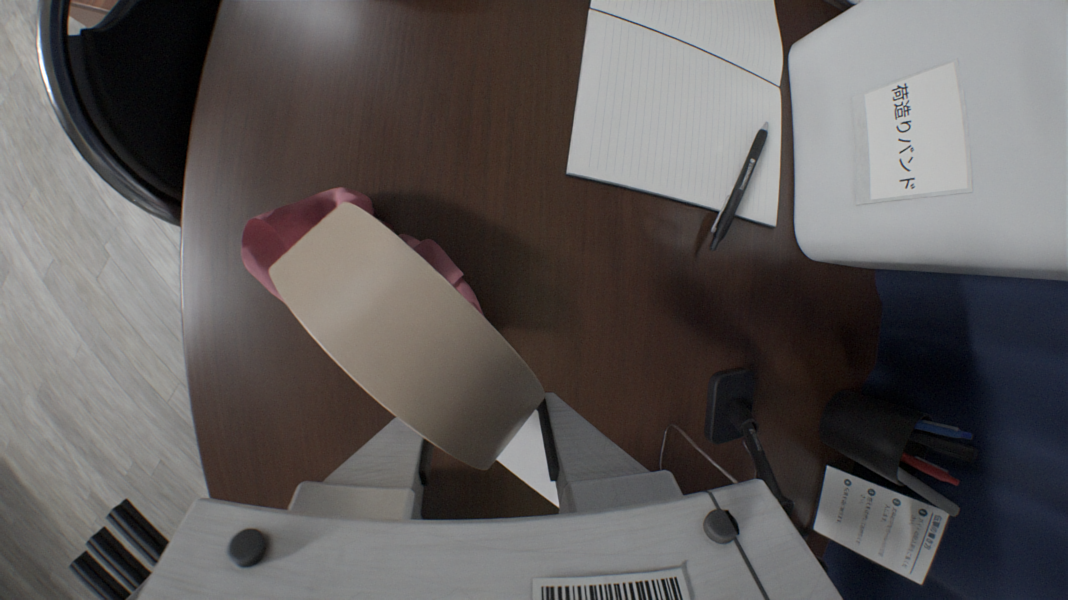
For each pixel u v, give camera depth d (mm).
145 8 154
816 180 285
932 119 171
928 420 260
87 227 668
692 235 291
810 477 357
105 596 163
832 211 269
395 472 74
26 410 602
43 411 627
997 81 123
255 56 203
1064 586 106
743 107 290
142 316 738
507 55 247
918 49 172
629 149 266
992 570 169
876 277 359
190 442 788
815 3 319
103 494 695
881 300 366
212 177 204
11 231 568
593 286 273
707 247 295
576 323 272
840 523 330
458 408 70
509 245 257
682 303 292
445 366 68
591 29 253
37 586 562
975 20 126
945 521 218
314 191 224
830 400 348
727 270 301
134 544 175
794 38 311
